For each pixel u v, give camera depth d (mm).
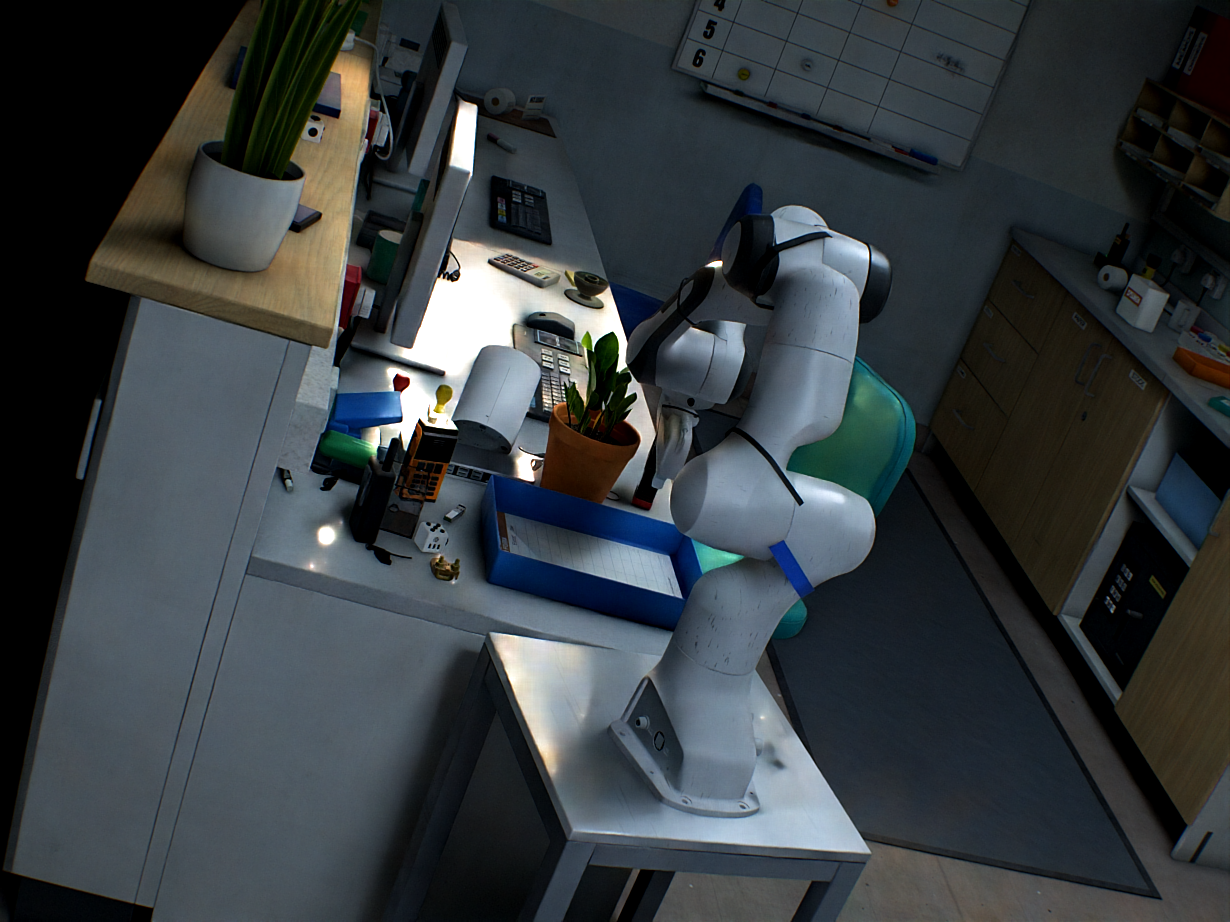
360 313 2679
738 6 5255
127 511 2142
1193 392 4399
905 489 5608
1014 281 5543
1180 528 4418
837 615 4504
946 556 5188
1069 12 5389
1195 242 5413
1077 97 5524
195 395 2083
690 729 1977
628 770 1996
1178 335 5057
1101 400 4840
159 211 2231
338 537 2321
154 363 2058
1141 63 5493
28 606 3186
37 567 3321
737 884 3219
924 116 5484
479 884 2472
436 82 3739
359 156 3285
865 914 3274
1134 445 4595
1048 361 5230
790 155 5510
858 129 5480
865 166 5555
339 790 2369
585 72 5311
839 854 1999
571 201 4448
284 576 2209
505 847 2446
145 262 2046
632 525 2622
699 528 1911
